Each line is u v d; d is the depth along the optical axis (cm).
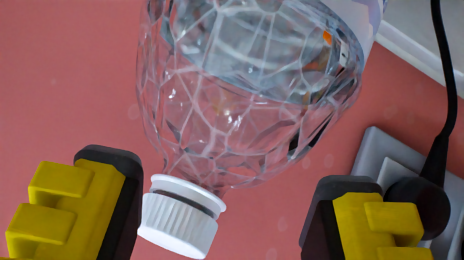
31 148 35.8
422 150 46.6
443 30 44.2
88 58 37.9
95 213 11.8
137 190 12.7
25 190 35.3
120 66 38.6
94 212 11.9
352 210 12.6
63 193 12.0
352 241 12.1
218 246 39.3
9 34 36.3
